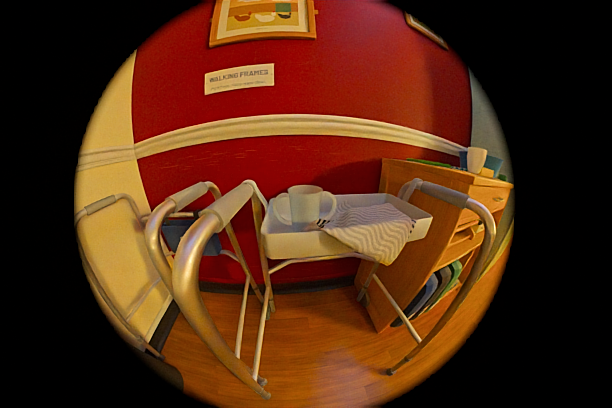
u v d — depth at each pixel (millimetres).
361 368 370
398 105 482
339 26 331
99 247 248
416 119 507
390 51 372
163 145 455
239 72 400
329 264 804
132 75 287
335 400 248
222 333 553
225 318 645
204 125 449
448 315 173
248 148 525
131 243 425
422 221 232
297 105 476
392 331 509
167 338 424
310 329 609
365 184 622
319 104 479
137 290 390
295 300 797
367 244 211
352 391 273
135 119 391
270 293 566
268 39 352
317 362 434
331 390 296
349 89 457
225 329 579
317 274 831
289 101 468
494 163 286
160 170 511
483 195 230
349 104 482
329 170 585
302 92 456
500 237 345
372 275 563
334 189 620
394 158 581
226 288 834
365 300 679
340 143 544
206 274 778
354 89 457
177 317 572
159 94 376
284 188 601
